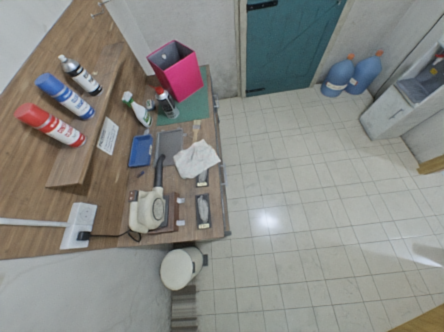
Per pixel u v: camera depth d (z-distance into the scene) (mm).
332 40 1689
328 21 1524
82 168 582
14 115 462
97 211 773
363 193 1589
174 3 1345
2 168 464
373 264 1339
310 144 1891
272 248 1485
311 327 1221
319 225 1518
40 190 553
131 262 978
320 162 1782
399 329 1124
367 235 1434
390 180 1609
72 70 631
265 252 1478
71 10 763
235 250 1515
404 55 1628
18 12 560
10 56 526
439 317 1081
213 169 991
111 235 783
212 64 1878
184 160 1026
